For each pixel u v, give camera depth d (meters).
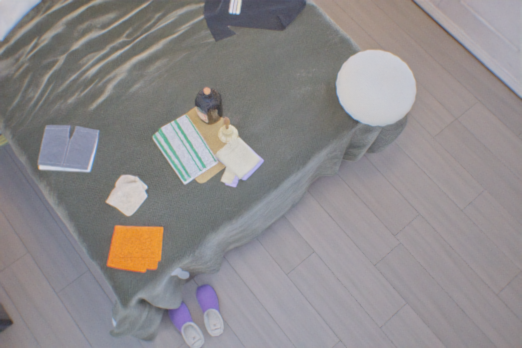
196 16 2.164
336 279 2.370
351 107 1.946
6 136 1.978
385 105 1.938
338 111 2.009
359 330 2.291
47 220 2.444
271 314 2.309
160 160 1.925
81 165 1.908
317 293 2.346
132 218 1.844
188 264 1.928
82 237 1.825
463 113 2.691
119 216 1.846
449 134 2.644
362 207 2.496
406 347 2.269
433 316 2.319
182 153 1.917
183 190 1.885
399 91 1.956
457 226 2.471
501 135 2.648
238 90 2.038
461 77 2.767
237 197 1.874
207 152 1.919
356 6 2.921
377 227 2.462
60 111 1.989
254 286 2.352
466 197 2.524
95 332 2.267
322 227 2.456
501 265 2.407
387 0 2.940
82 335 2.262
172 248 1.803
